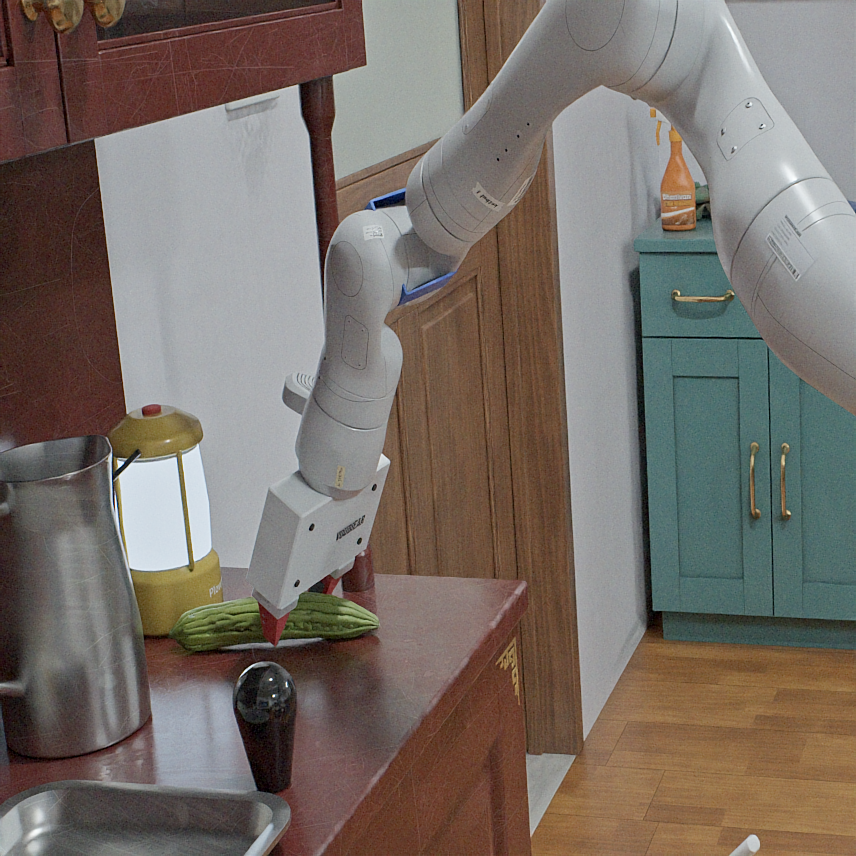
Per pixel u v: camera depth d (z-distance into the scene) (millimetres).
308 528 1411
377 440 1415
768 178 1067
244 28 1299
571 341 3314
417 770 1386
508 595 1603
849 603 3745
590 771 3348
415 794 1382
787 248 1047
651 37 1134
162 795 1207
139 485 1508
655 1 1128
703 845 3070
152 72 1169
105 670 1327
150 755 1325
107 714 1334
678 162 3662
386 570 2677
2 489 1279
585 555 3449
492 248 3138
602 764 3373
